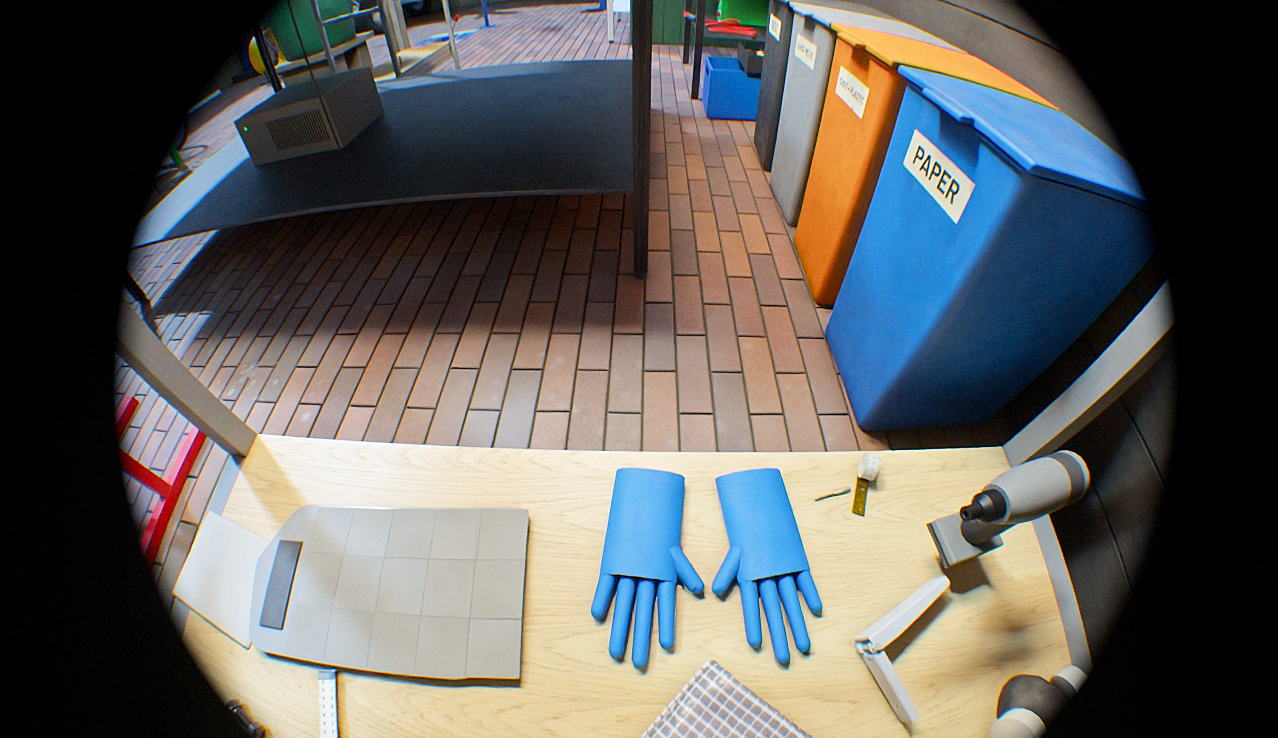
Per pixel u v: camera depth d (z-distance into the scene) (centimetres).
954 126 46.4
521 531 51.9
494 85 144.1
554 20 352.9
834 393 87.1
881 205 68.0
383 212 130.5
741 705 35.8
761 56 153.1
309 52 181.8
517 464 59.2
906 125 57.1
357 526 51.1
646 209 91.9
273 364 90.3
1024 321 54.6
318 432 79.4
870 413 77.2
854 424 82.7
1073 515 62.3
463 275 109.4
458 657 42.5
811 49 91.2
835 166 86.2
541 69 156.1
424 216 127.8
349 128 115.5
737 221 125.2
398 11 207.6
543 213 126.9
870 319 75.4
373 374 88.7
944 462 59.5
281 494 54.5
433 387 86.9
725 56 256.0
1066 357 66.4
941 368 64.1
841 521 54.4
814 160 98.7
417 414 82.8
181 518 65.4
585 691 42.3
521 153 103.9
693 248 116.4
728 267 111.5
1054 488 32.1
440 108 130.4
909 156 57.7
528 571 50.4
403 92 147.6
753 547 49.9
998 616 45.2
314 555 48.2
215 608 42.8
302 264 114.5
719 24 187.0
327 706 37.7
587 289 106.4
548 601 48.3
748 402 86.1
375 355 92.1
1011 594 46.8
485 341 94.7
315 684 39.7
